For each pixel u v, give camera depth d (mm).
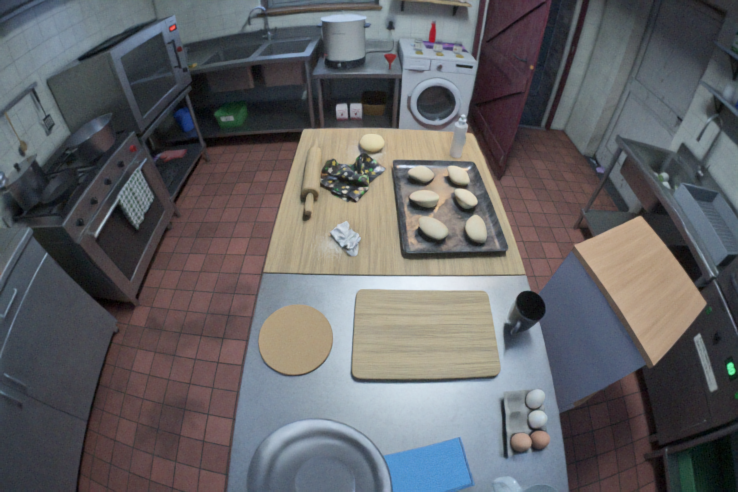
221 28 2425
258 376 692
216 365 1559
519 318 689
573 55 2438
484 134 2698
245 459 564
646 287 765
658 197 1257
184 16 2263
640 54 1875
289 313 791
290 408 647
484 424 618
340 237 949
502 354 725
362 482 529
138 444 1213
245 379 685
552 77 2824
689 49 1294
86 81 1276
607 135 2619
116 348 1557
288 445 546
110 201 1415
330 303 823
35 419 790
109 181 1376
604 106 2412
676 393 1014
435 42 2502
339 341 756
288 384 684
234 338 1669
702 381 854
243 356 1604
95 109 1437
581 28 2195
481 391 669
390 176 1149
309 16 2413
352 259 913
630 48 1888
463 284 859
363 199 1070
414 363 702
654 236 904
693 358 953
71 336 1167
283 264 900
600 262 832
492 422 619
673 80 1573
